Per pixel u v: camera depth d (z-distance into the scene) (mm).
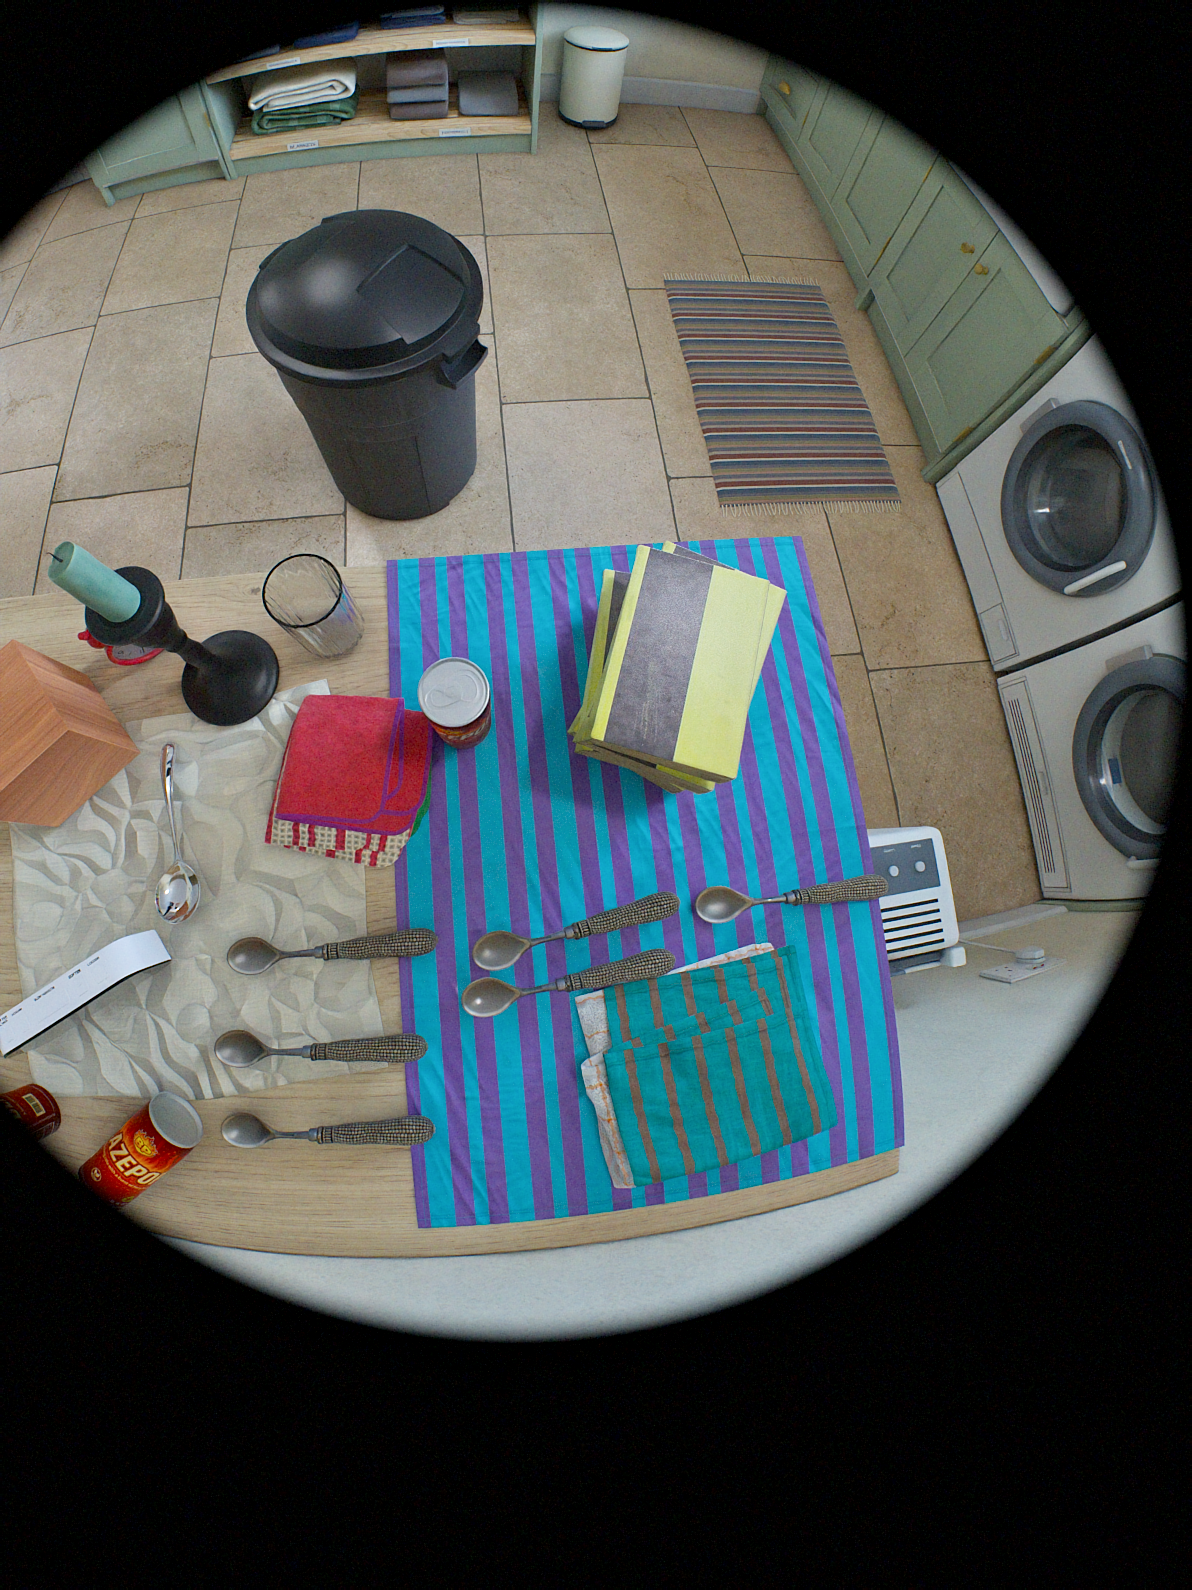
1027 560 1294
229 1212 417
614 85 1940
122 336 1755
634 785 527
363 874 500
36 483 1595
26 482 1596
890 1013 475
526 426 1674
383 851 498
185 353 1733
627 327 1792
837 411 1716
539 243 1893
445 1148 440
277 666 545
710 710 425
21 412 1669
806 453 1667
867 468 1661
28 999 397
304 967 478
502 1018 471
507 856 507
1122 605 1073
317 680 547
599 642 491
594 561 587
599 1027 461
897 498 1638
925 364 1560
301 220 1913
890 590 1561
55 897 484
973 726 1459
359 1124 430
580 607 573
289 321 1006
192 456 1625
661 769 445
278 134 1910
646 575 453
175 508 1576
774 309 1829
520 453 1647
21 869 489
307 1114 445
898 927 850
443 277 1049
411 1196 429
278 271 1026
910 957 862
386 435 1221
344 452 1296
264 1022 464
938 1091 576
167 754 515
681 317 1800
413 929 476
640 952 479
